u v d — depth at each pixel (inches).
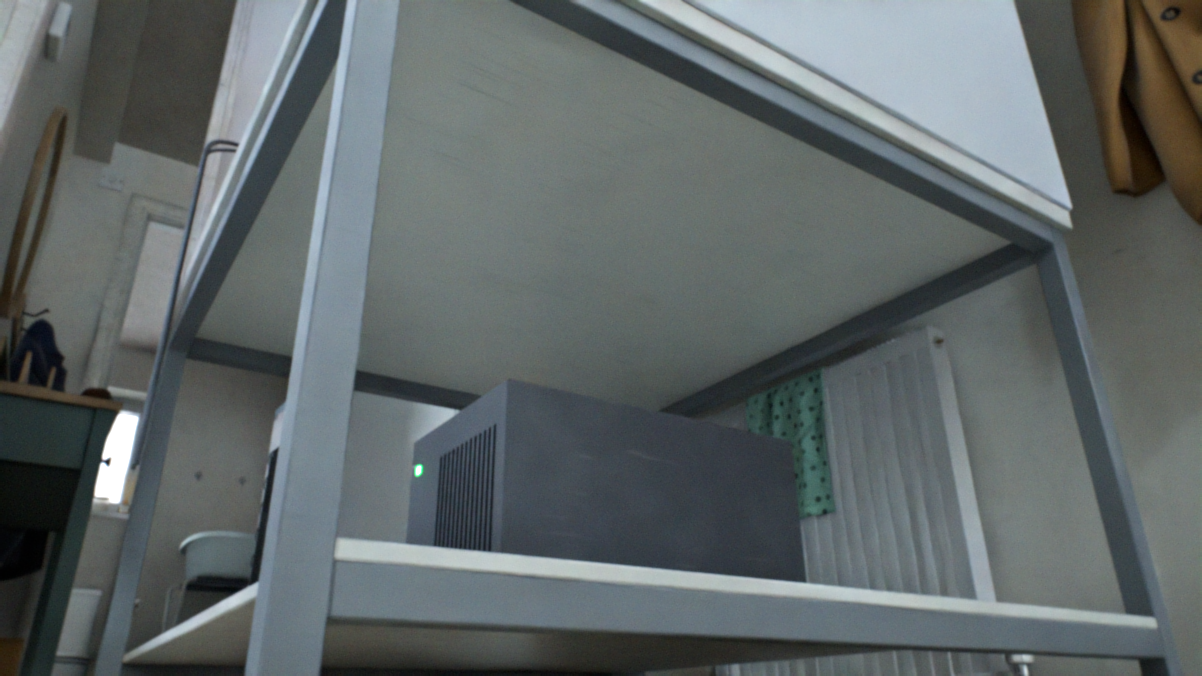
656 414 33.02
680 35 31.51
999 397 53.83
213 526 203.77
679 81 32.34
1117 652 33.62
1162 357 46.29
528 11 30.58
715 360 60.91
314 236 21.00
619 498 30.59
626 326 55.38
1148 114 46.22
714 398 64.80
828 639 24.97
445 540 31.18
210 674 49.60
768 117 34.37
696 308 53.09
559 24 29.59
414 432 109.80
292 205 41.84
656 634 21.70
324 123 36.14
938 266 48.54
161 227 135.48
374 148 21.96
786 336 57.22
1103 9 48.98
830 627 25.19
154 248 163.99
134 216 130.91
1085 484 48.19
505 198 41.55
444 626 19.09
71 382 118.56
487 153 38.22
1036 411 51.58
